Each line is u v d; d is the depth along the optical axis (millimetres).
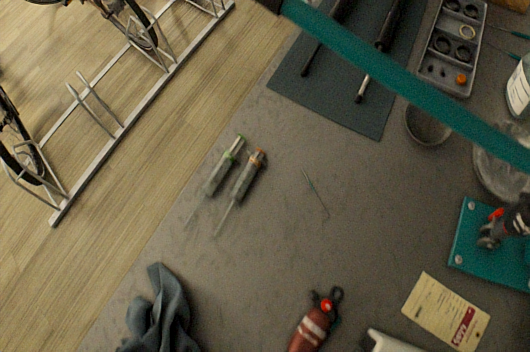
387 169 538
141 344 260
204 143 1441
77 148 1319
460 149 559
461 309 362
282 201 495
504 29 769
